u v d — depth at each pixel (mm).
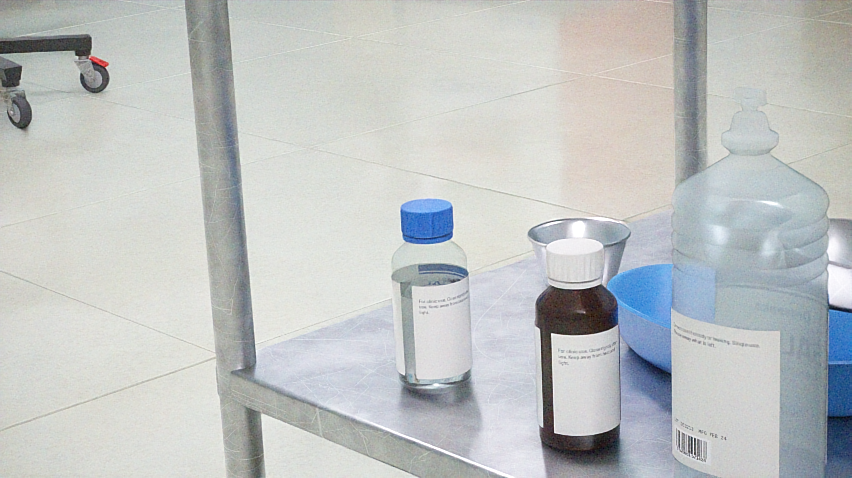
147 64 3304
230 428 1127
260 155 2615
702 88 1367
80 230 2291
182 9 3861
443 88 2984
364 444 1030
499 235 2183
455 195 2361
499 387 1065
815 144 2521
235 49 3400
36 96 3083
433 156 2560
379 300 1975
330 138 2691
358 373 1098
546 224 1258
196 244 2209
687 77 1362
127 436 1646
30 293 2056
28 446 1635
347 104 2905
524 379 1075
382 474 1539
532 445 982
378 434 1018
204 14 1050
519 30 3442
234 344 1109
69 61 3369
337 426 1045
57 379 1791
